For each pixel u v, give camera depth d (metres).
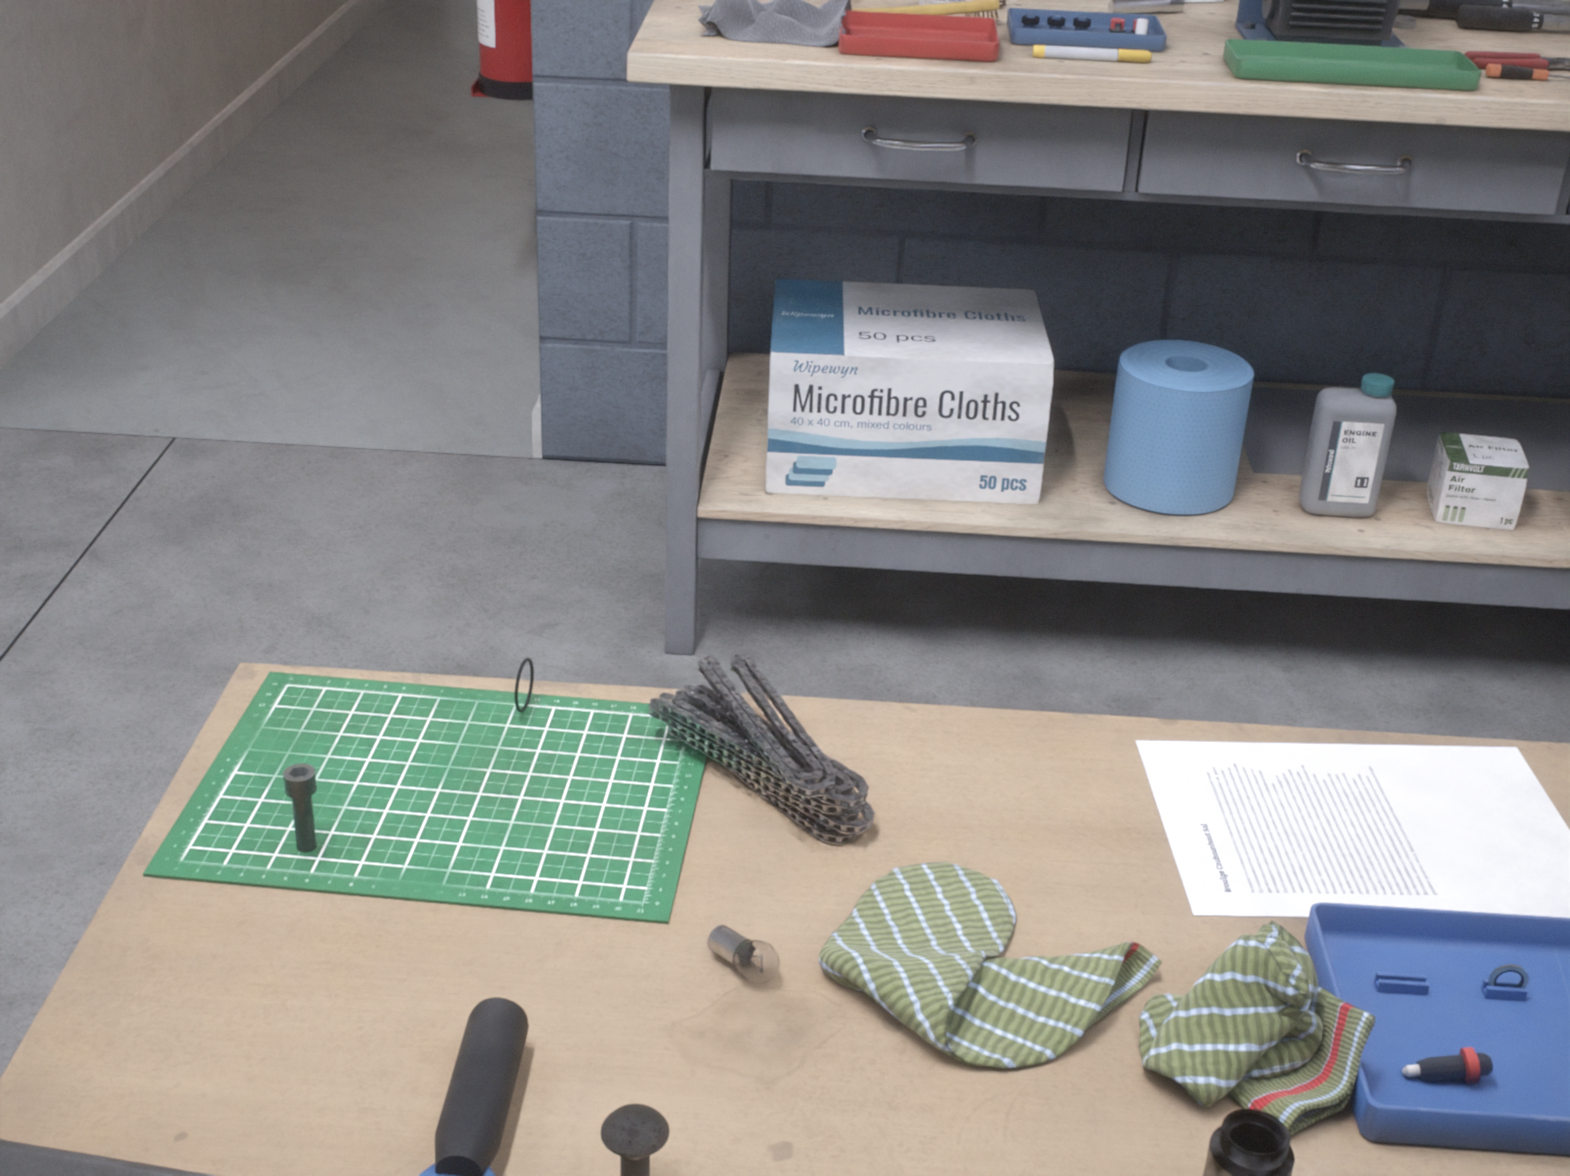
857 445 2.756
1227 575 2.764
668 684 2.793
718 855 1.130
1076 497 2.824
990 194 3.162
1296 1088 0.967
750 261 3.239
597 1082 0.963
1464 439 2.816
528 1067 0.971
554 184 3.191
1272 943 0.974
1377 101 2.361
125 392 3.615
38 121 3.832
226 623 2.894
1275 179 2.471
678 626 2.841
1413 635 3.003
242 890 1.084
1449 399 3.200
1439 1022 1.021
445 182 4.801
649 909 1.080
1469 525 2.791
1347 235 3.164
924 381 2.707
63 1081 0.949
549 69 3.099
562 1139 0.929
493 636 2.891
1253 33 2.567
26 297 3.787
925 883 1.105
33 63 3.793
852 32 2.504
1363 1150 0.943
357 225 4.492
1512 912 1.111
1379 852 1.156
